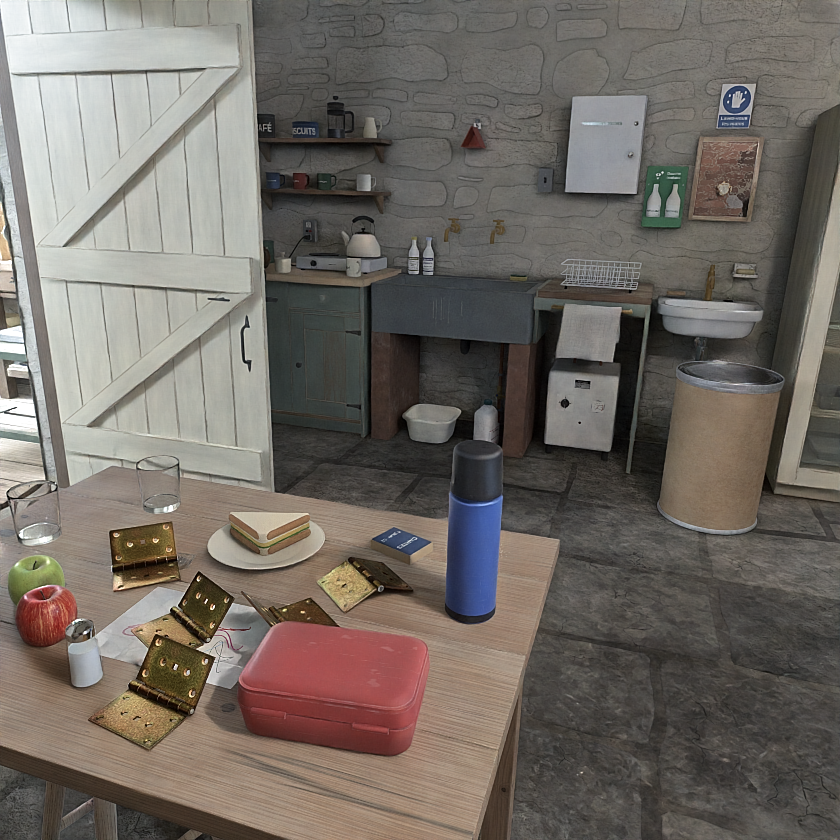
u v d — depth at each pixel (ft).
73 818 4.419
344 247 14.077
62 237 9.072
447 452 12.505
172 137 8.213
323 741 2.583
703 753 5.879
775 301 11.930
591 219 12.473
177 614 3.321
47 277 9.332
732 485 9.481
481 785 2.448
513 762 4.430
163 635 3.197
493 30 12.055
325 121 13.430
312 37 13.038
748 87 11.118
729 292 12.124
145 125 8.311
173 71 7.999
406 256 13.750
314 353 12.935
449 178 13.045
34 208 9.160
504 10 11.935
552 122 12.181
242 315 8.659
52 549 3.948
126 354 9.391
